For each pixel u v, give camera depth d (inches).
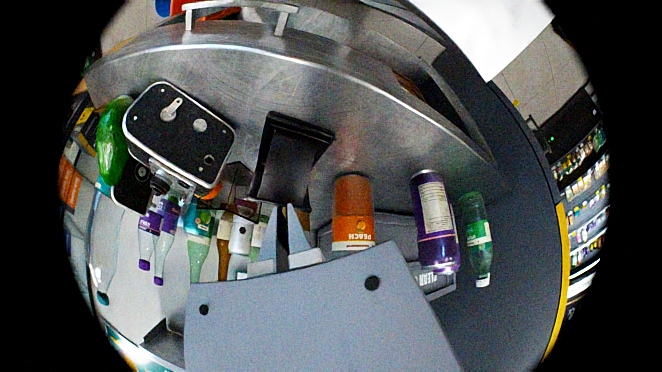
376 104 5.41
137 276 9.85
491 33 2.24
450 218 7.41
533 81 18.83
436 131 6.30
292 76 4.47
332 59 4.66
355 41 22.34
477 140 16.08
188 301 2.00
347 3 19.26
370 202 9.26
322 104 5.51
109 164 2.41
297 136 6.83
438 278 15.20
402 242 15.51
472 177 9.76
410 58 23.95
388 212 16.78
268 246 3.85
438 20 2.72
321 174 10.00
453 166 8.66
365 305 1.98
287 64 4.07
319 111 5.80
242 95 4.92
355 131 6.71
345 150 7.88
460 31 2.77
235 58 3.61
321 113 5.89
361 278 2.35
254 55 3.65
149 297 9.62
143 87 3.11
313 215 18.23
